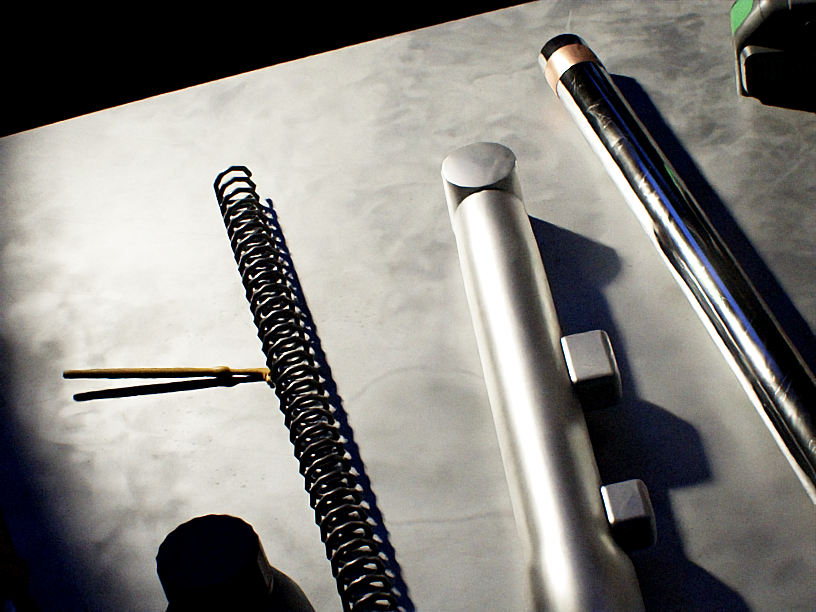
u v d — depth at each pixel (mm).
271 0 3004
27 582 920
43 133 1257
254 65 2862
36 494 989
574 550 827
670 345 994
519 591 883
